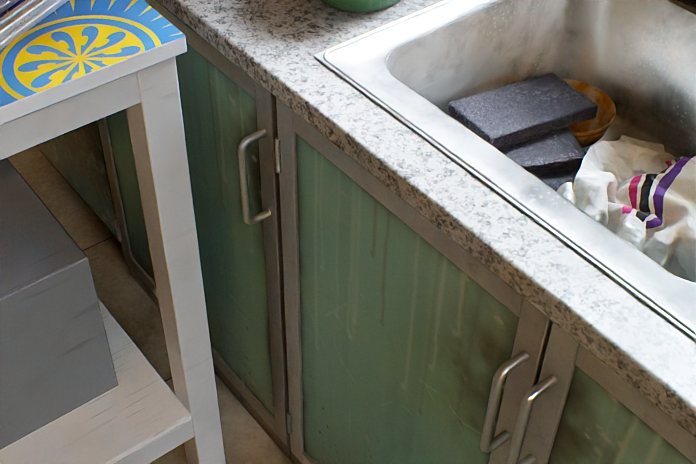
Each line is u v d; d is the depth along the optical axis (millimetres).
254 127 1186
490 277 905
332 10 1143
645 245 1034
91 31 1038
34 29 1041
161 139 1107
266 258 1318
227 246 1430
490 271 901
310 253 1210
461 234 885
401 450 1242
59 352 1365
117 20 1054
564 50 1286
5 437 1393
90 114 1025
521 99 1144
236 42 1092
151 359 1826
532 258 845
